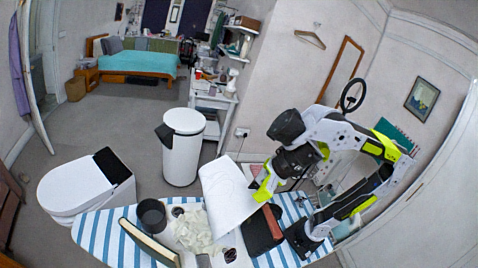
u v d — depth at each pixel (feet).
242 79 5.270
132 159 5.005
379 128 3.559
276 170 1.061
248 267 1.239
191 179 4.927
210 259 1.229
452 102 1.788
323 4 3.460
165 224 1.305
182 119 3.888
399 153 0.739
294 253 1.451
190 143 3.911
